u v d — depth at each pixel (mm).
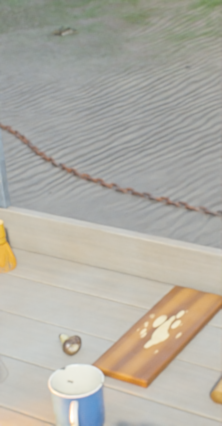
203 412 1481
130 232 1867
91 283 1877
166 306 1746
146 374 1556
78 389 1500
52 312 1789
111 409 1506
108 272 1913
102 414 1454
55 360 1642
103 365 1589
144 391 1541
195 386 1543
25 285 1891
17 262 1981
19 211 1995
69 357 1647
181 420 1468
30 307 1812
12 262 1983
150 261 1852
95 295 1836
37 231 1984
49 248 1985
